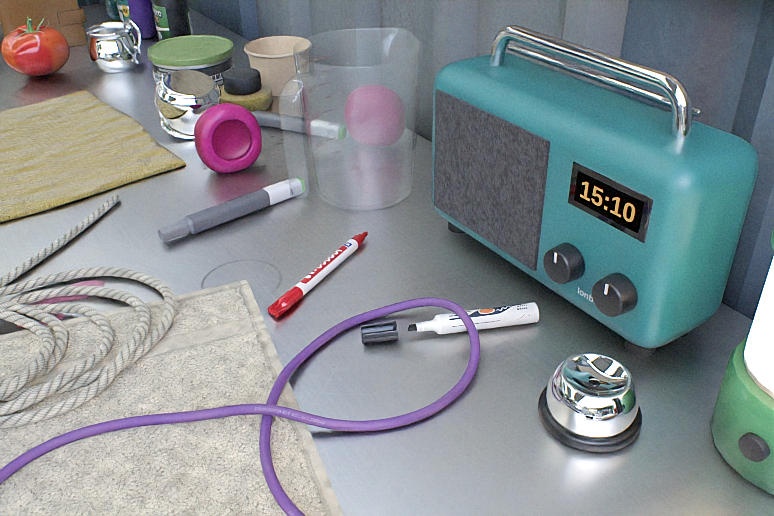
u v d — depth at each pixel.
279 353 0.529
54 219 0.703
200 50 1.015
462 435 0.459
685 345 0.529
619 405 0.436
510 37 0.559
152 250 0.652
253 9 1.224
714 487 0.422
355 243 0.640
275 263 0.631
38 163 0.802
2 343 0.538
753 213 0.542
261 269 0.623
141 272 0.610
